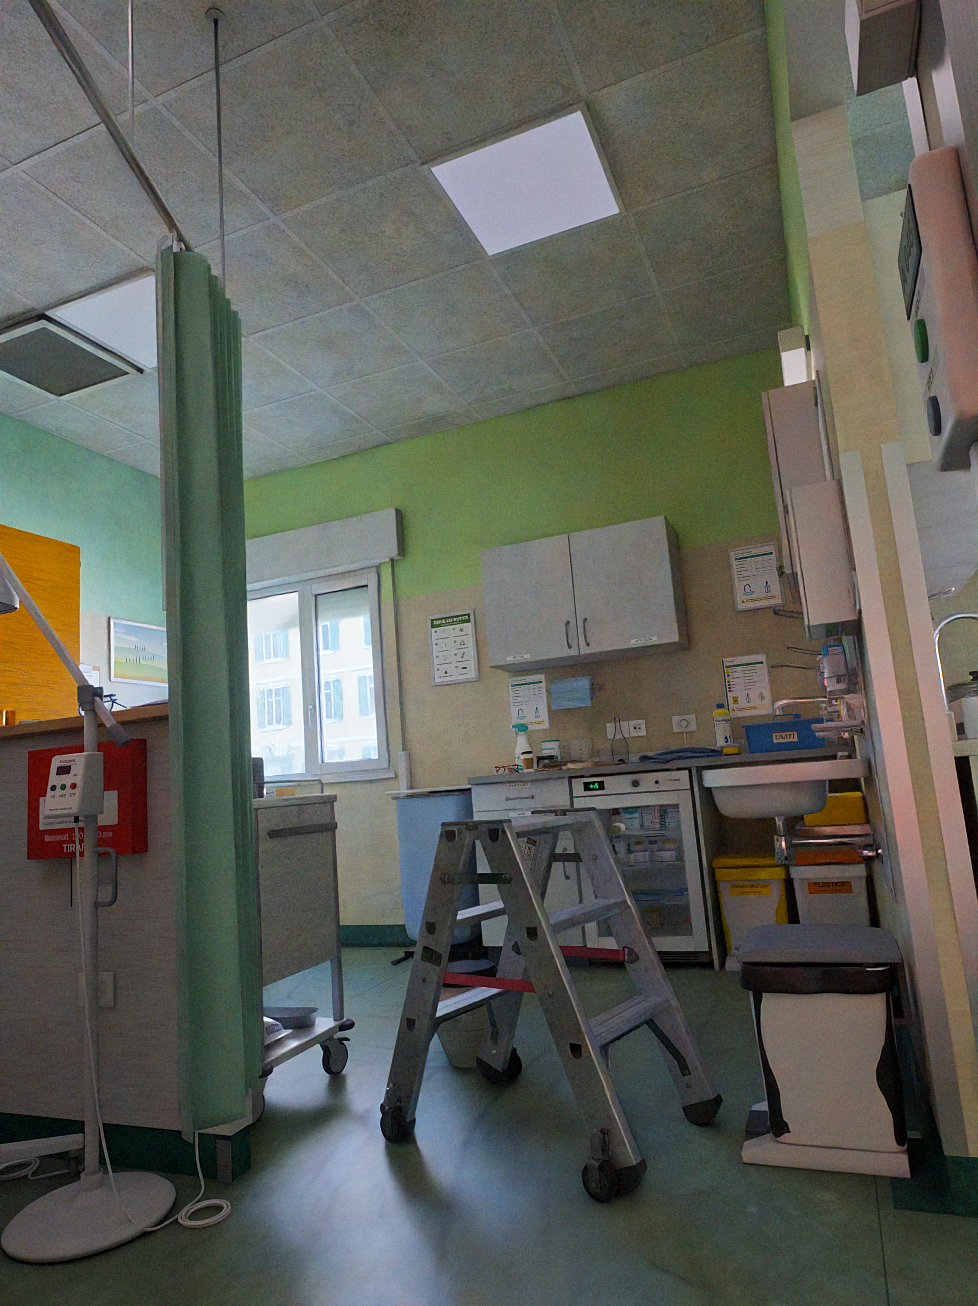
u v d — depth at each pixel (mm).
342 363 4149
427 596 4921
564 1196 1720
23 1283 1555
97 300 3468
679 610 4144
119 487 5068
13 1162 2088
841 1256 1439
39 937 2210
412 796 4279
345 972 4067
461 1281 1453
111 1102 2057
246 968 1766
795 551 1920
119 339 3766
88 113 2555
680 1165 1815
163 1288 1503
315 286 3508
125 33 2302
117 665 4863
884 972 1737
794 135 1886
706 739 4214
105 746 2128
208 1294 1474
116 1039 2074
